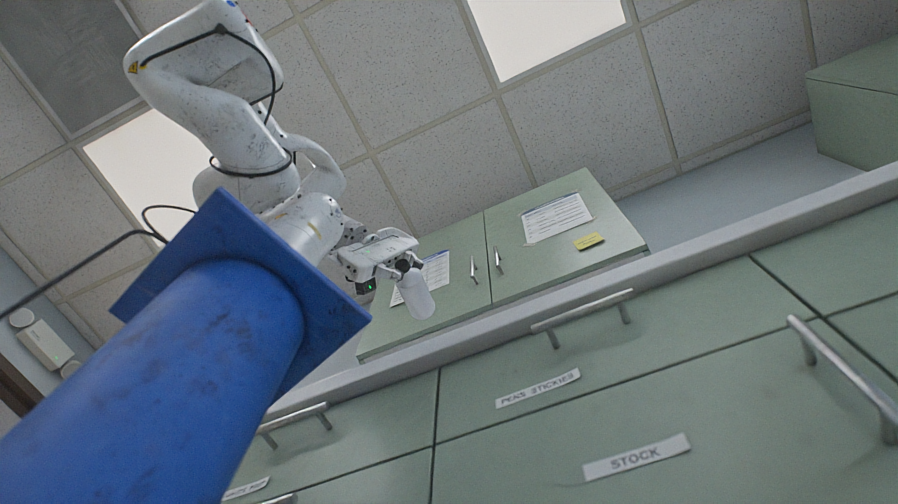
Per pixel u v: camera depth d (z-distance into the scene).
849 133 1.665
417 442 0.618
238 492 0.690
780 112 2.094
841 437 0.403
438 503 0.524
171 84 0.633
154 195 2.324
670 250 0.685
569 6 1.951
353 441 0.675
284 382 0.609
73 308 2.603
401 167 2.235
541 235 1.588
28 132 2.212
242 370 0.429
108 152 2.244
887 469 0.369
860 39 1.970
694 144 2.158
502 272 1.479
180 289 0.476
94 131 2.210
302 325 0.562
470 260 1.560
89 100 2.235
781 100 2.073
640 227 1.998
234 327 0.450
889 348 0.450
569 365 0.615
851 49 1.986
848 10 1.929
